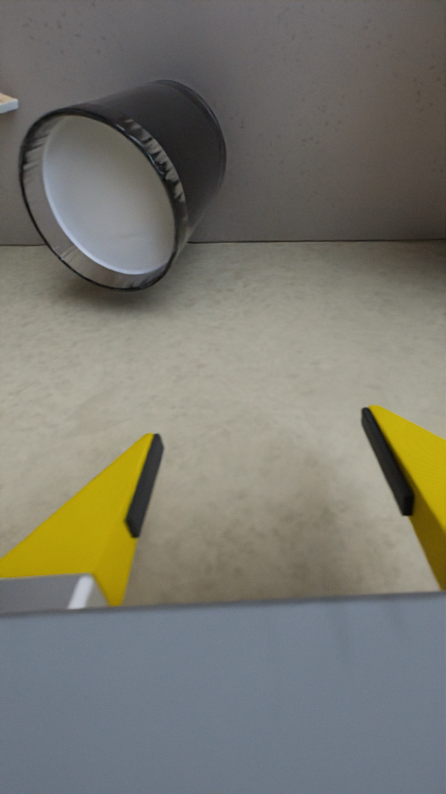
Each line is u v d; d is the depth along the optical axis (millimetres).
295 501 124
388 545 110
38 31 211
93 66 215
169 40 198
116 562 75
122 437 153
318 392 156
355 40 180
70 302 240
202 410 158
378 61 182
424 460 76
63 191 186
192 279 239
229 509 125
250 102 207
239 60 196
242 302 212
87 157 170
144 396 169
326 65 188
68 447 153
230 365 176
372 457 131
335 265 227
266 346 182
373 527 114
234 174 235
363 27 176
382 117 196
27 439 160
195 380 172
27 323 229
